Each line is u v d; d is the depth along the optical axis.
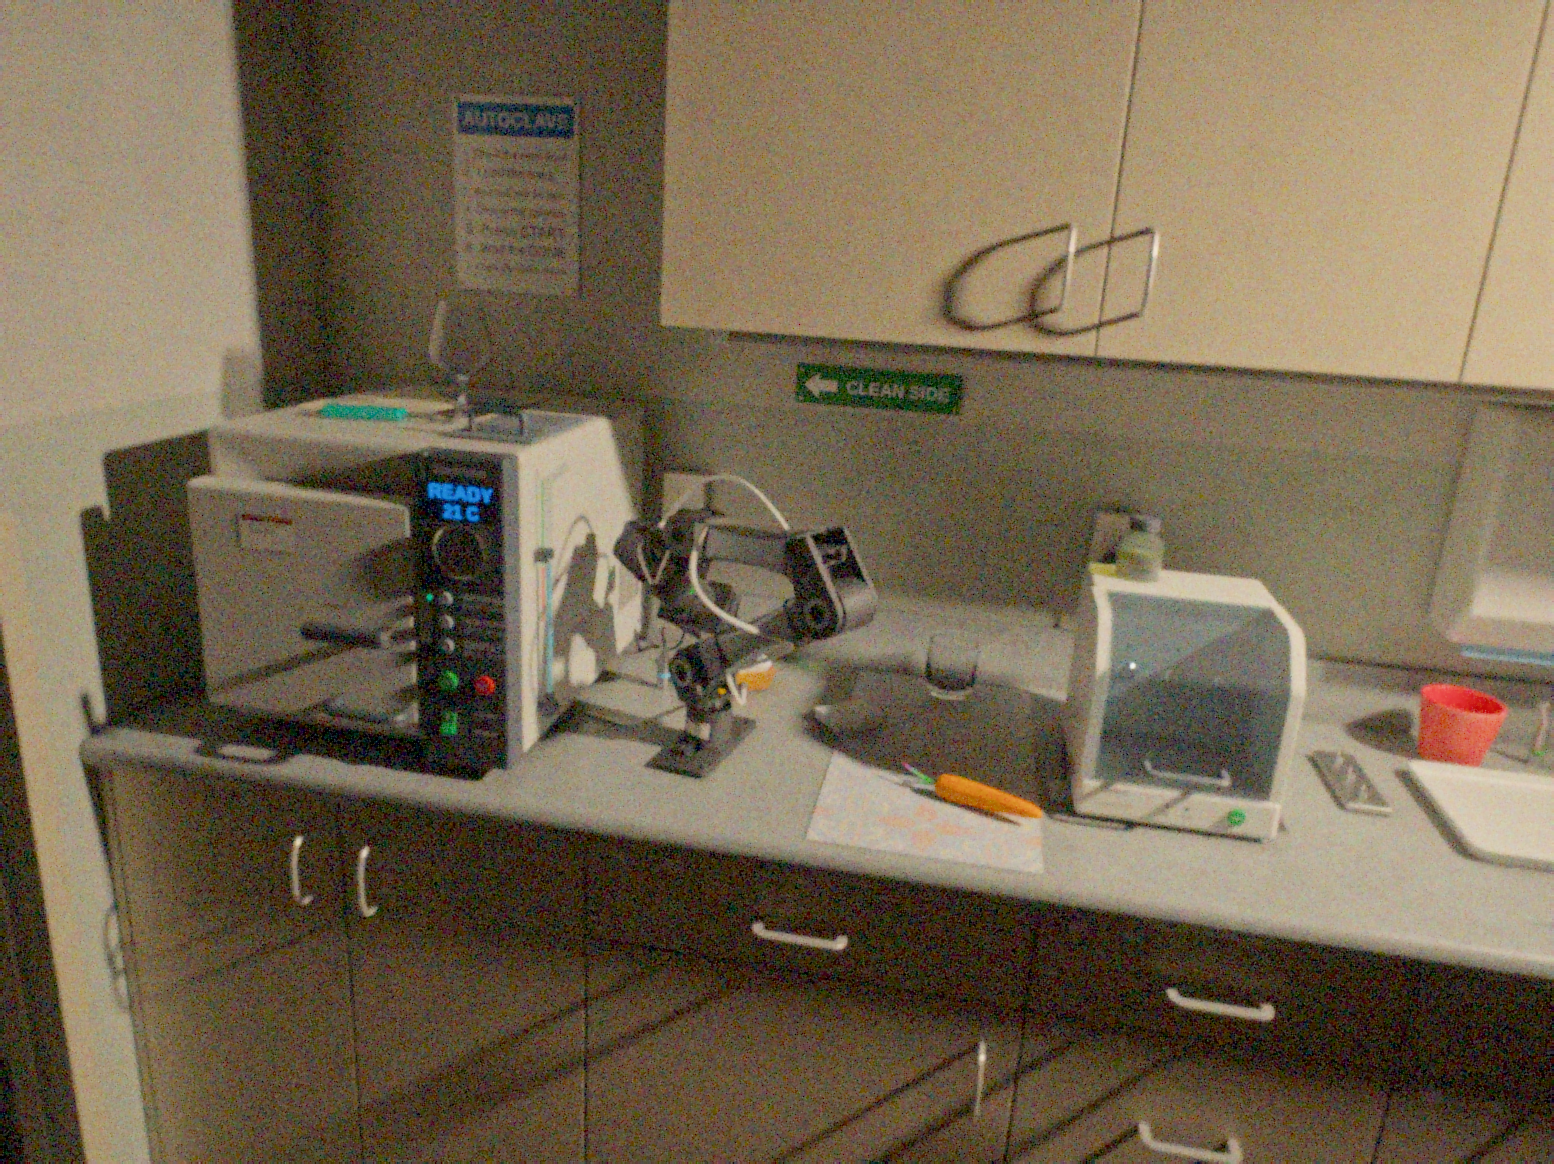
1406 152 1.212
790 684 1.747
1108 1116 1.321
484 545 1.277
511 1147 1.513
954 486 1.745
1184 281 1.291
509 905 1.401
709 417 1.789
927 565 1.789
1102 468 1.694
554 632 1.462
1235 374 1.373
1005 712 1.683
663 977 1.387
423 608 1.323
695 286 1.400
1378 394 1.592
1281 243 1.261
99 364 1.401
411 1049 1.498
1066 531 1.732
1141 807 1.354
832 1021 1.358
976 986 1.306
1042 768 1.509
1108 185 1.278
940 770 1.482
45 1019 1.465
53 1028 1.467
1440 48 1.180
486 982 1.442
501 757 1.361
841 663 1.843
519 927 1.408
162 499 1.535
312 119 1.776
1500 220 1.213
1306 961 1.219
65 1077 1.489
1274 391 1.618
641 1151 1.472
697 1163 1.460
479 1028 1.466
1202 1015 1.261
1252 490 1.662
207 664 1.406
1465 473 1.574
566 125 1.700
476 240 1.777
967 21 1.258
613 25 1.650
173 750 1.420
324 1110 1.560
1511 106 1.182
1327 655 1.709
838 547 1.318
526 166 1.729
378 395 1.642
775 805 1.368
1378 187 1.227
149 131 1.441
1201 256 1.280
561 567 1.462
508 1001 1.444
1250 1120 1.287
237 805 1.439
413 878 1.418
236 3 1.575
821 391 1.740
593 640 1.624
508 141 1.723
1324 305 1.270
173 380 1.532
